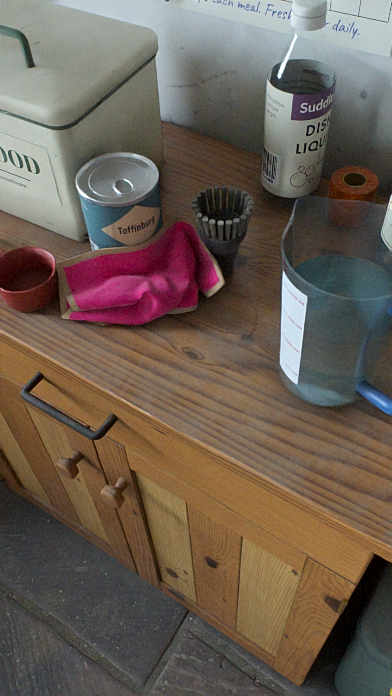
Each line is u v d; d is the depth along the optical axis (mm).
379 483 524
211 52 782
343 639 1206
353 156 770
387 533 497
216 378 596
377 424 559
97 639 1219
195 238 676
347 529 505
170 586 1147
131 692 1163
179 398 583
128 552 1121
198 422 566
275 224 732
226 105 825
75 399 711
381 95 696
